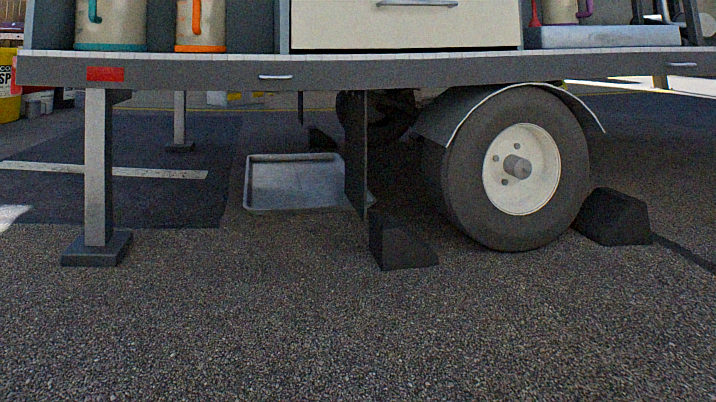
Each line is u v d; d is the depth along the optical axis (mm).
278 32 829
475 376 486
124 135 2004
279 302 647
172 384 473
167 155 1655
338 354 523
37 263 738
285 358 516
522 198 830
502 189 836
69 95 2816
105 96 826
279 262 789
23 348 532
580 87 3933
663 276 703
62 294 646
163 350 528
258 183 1313
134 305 625
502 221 774
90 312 603
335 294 669
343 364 505
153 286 683
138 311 610
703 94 3192
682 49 842
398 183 1297
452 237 875
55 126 2118
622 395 476
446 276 712
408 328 573
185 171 1437
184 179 1341
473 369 496
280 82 743
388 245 751
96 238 775
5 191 1108
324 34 765
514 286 669
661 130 1863
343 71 757
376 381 478
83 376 486
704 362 536
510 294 647
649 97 3022
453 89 945
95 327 569
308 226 974
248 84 737
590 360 517
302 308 629
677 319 603
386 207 1088
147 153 1670
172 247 841
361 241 881
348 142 888
